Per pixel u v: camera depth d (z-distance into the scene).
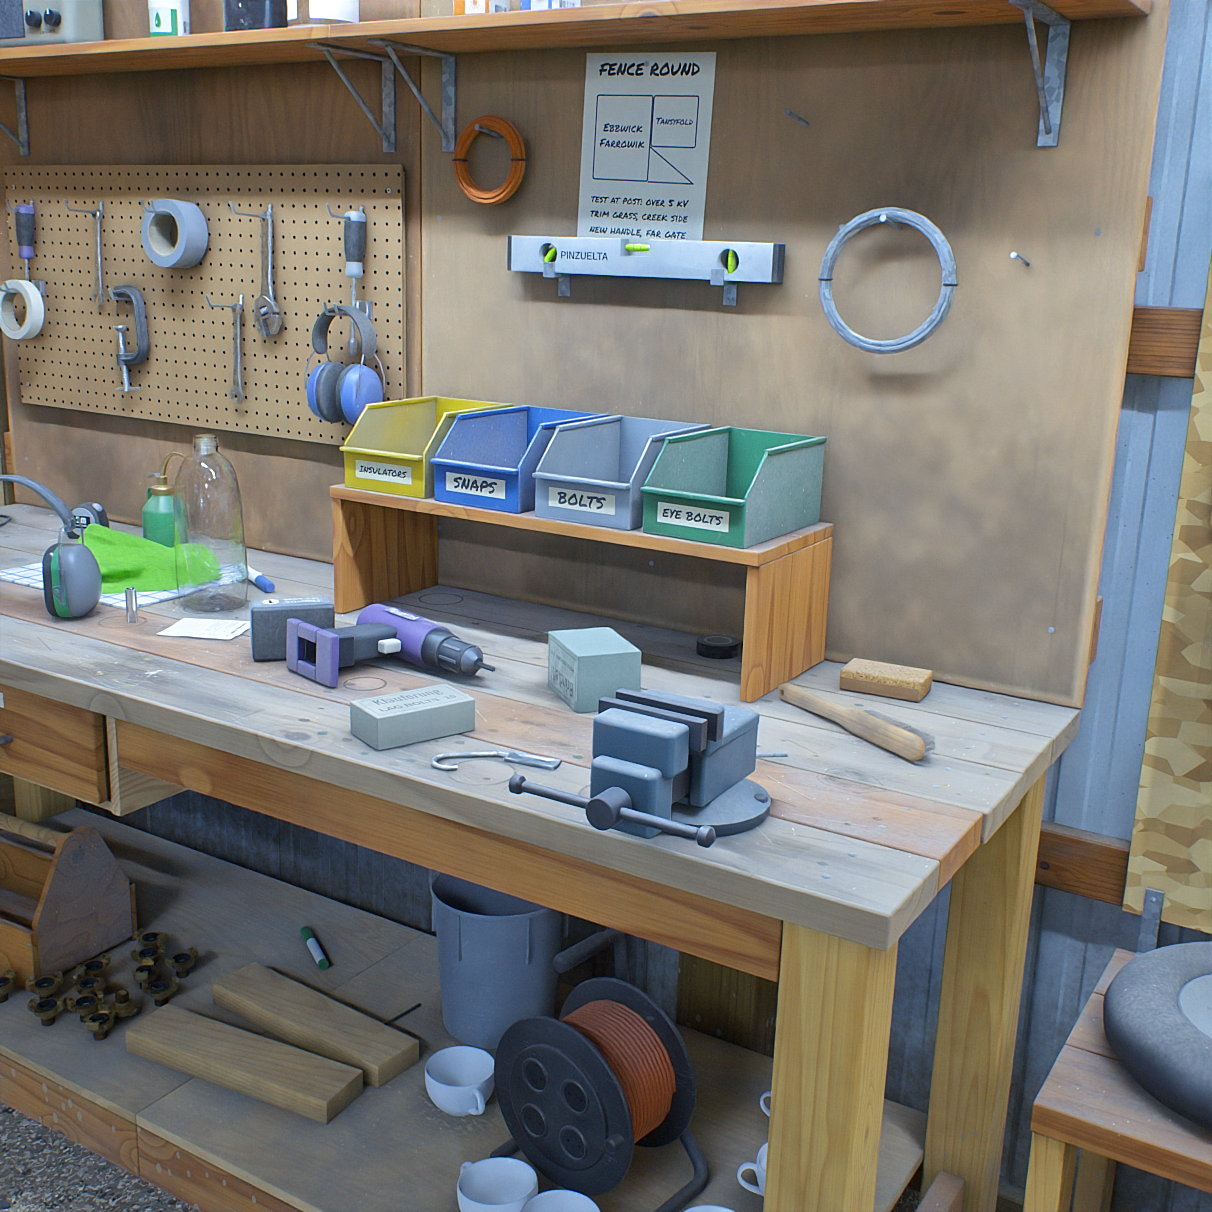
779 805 1.448
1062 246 1.681
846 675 1.825
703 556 1.756
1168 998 1.656
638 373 2.031
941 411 1.801
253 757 1.624
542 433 1.925
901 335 1.810
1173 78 1.753
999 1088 1.884
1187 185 1.769
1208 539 1.784
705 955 1.379
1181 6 1.732
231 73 2.340
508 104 2.060
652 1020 1.817
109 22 2.470
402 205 2.178
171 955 2.401
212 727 1.653
